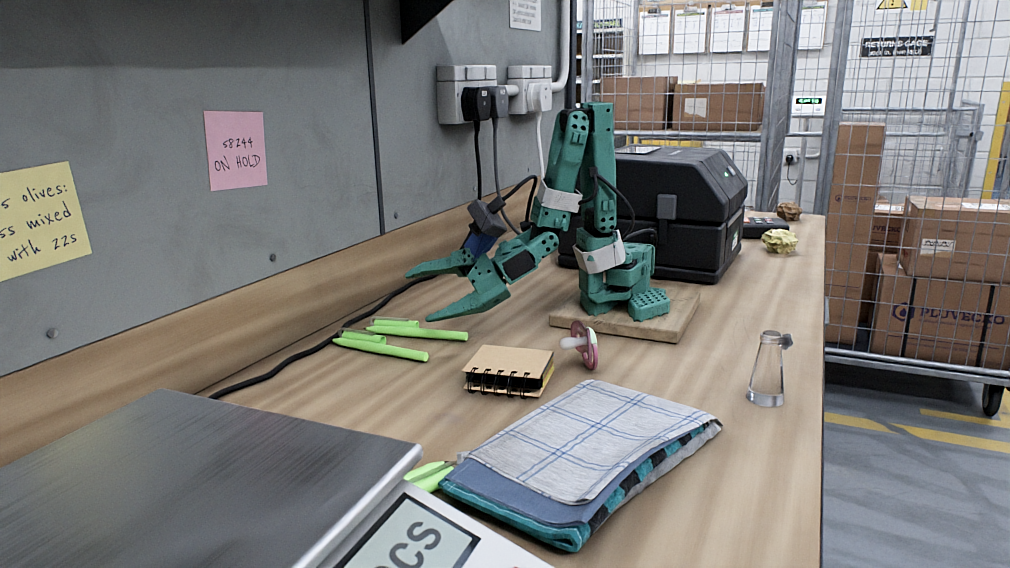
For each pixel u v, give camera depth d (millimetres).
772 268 1044
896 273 2316
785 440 560
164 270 616
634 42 3203
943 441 2227
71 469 349
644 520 464
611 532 452
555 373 695
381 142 901
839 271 2495
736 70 4657
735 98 2474
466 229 1155
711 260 953
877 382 2657
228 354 698
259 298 730
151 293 606
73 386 550
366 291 909
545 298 928
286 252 759
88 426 393
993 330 2271
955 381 2650
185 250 635
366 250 898
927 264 2314
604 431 541
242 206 693
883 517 1859
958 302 2292
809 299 900
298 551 285
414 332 793
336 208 831
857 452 2177
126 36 558
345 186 842
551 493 463
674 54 4800
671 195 946
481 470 494
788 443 555
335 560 306
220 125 655
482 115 1029
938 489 1976
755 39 4519
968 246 2253
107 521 307
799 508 472
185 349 648
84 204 541
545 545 441
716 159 1024
